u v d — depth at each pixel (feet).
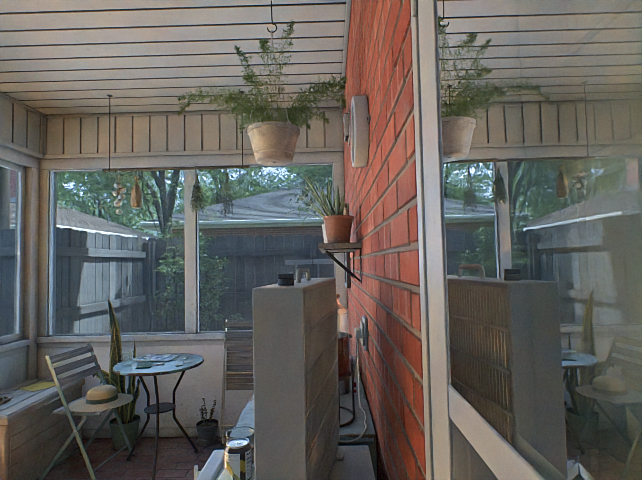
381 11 3.174
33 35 7.484
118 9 6.827
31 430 8.719
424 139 1.902
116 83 9.505
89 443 10.021
